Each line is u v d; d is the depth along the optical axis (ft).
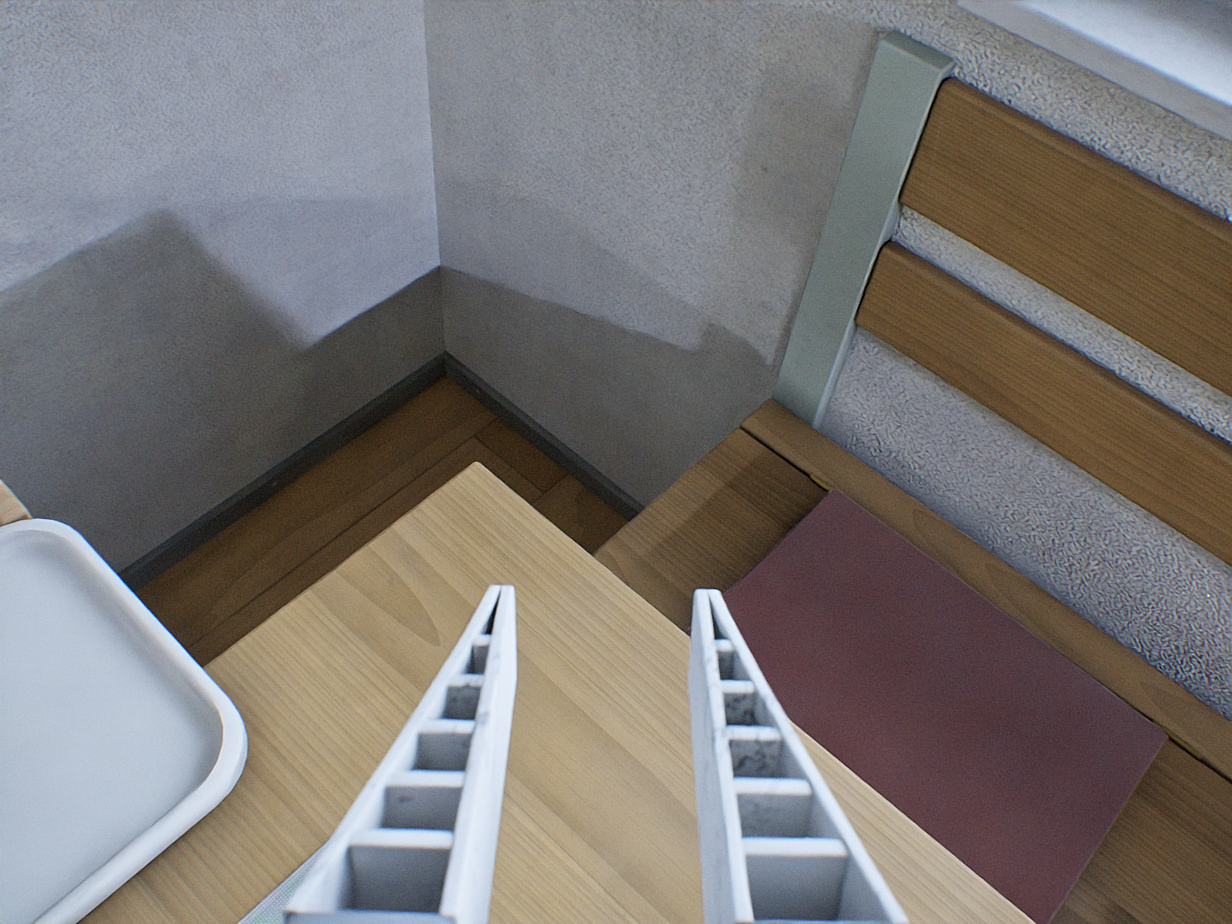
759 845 0.414
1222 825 3.009
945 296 3.075
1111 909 2.842
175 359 4.251
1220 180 2.432
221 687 2.039
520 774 1.982
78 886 1.714
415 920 0.377
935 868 1.932
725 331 4.002
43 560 2.121
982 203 2.811
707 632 0.545
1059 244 2.721
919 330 3.218
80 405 4.013
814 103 3.114
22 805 1.825
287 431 5.089
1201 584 3.130
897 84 2.775
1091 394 2.916
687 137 3.555
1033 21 2.426
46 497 4.154
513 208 4.508
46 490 4.133
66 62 3.175
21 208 3.347
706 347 4.138
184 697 1.970
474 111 4.303
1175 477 2.877
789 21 3.008
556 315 4.757
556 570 2.258
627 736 2.044
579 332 4.706
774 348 3.864
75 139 3.349
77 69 3.215
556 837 1.915
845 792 2.008
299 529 5.141
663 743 2.041
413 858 0.415
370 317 5.058
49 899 1.736
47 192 3.384
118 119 3.424
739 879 0.397
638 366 4.538
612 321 4.480
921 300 3.146
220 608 4.850
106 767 1.878
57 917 1.681
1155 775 3.089
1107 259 2.651
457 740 0.475
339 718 2.020
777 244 3.551
